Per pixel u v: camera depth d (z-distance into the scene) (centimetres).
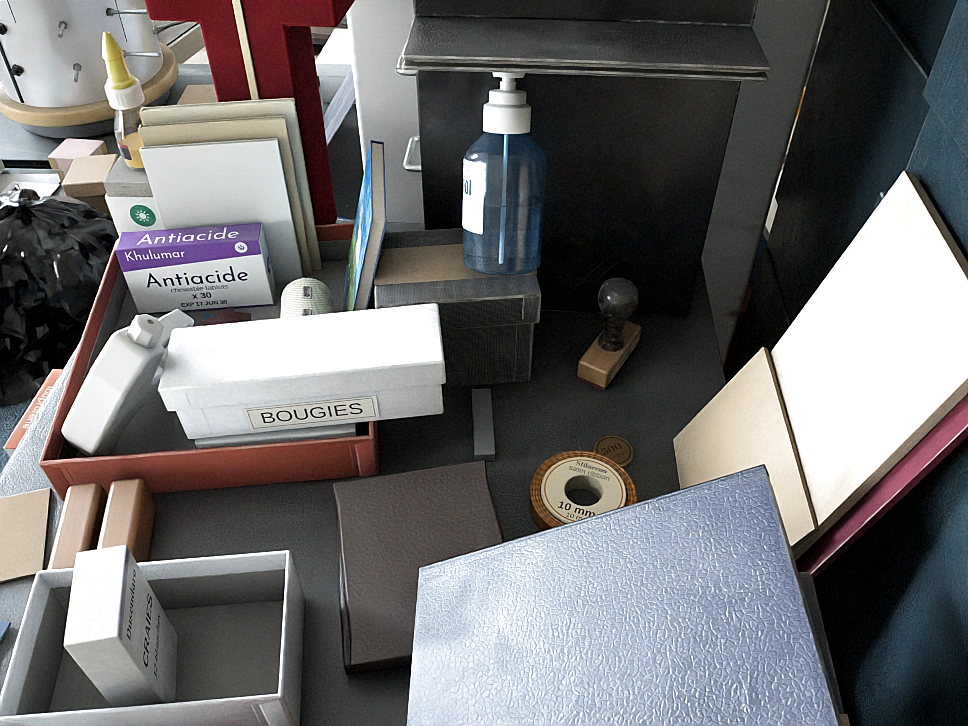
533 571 36.0
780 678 27.7
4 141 106.9
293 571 40.1
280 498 47.7
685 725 28.2
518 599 35.4
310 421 46.6
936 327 31.9
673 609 31.4
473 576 37.5
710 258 77.0
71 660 40.2
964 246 32.6
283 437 47.0
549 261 56.4
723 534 32.6
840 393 37.4
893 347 34.3
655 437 51.1
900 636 36.1
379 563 42.3
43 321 72.1
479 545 43.1
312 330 46.1
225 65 54.2
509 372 53.7
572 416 52.3
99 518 44.2
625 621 32.1
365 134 70.2
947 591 32.4
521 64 42.1
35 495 47.5
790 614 29.0
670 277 56.6
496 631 34.8
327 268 62.9
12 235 67.3
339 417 46.6
